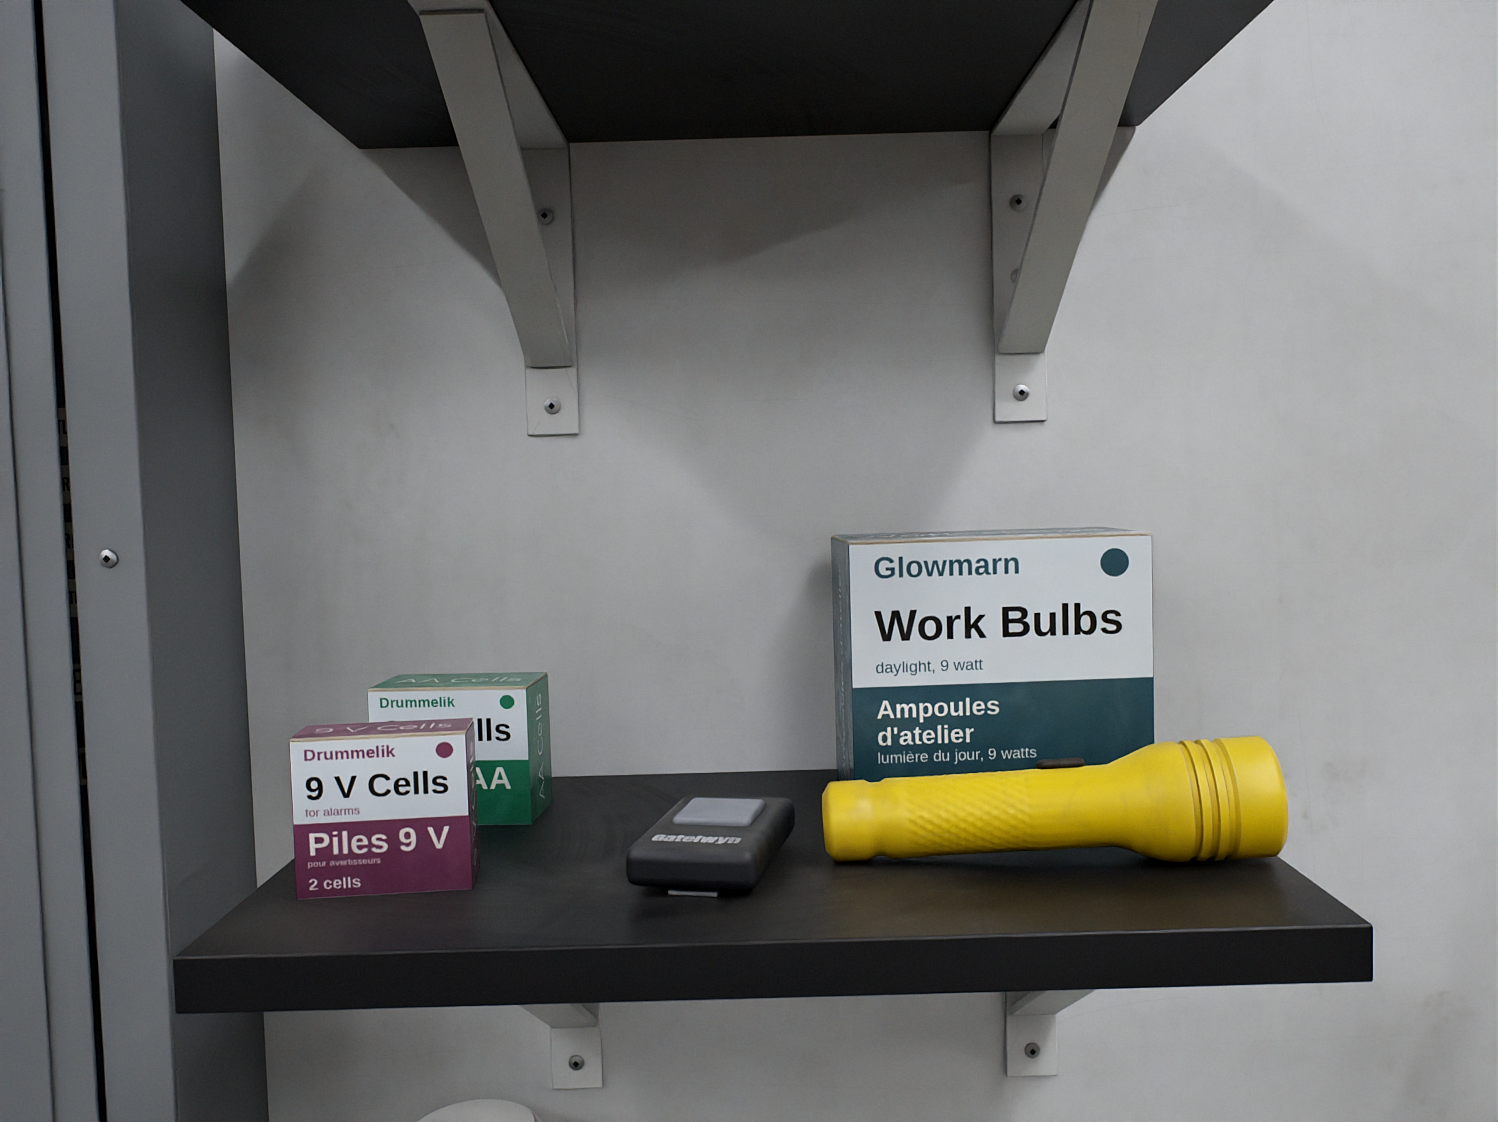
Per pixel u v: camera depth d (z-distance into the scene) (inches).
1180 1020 25.78
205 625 23.57
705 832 18.50
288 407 25.13
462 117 19.01
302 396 25.12
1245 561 25.26
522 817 21.90
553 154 24.73
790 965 16.10
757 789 23.93
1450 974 25.72
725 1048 25.83
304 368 25.09
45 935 21.56
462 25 17.51
